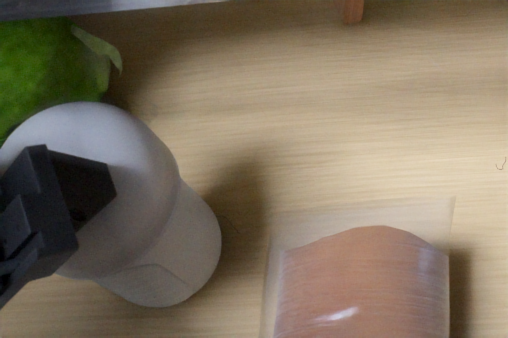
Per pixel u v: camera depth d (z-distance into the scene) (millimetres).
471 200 505
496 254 486
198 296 498
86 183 354
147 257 424
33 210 317
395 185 516
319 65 569
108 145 384
